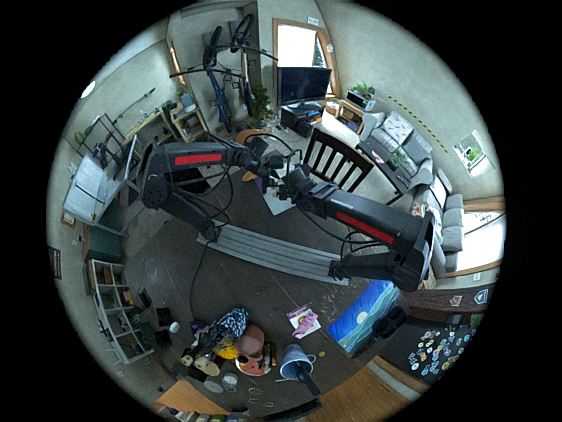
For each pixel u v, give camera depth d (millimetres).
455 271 561
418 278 108
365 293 487
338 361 363
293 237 586
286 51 1023
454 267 541
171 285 495
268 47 869
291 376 263
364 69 1105
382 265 196
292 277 528
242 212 625
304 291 506
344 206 221
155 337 352
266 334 439
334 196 252
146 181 158
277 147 1985
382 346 358
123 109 856
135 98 910
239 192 662
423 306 324
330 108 2323
